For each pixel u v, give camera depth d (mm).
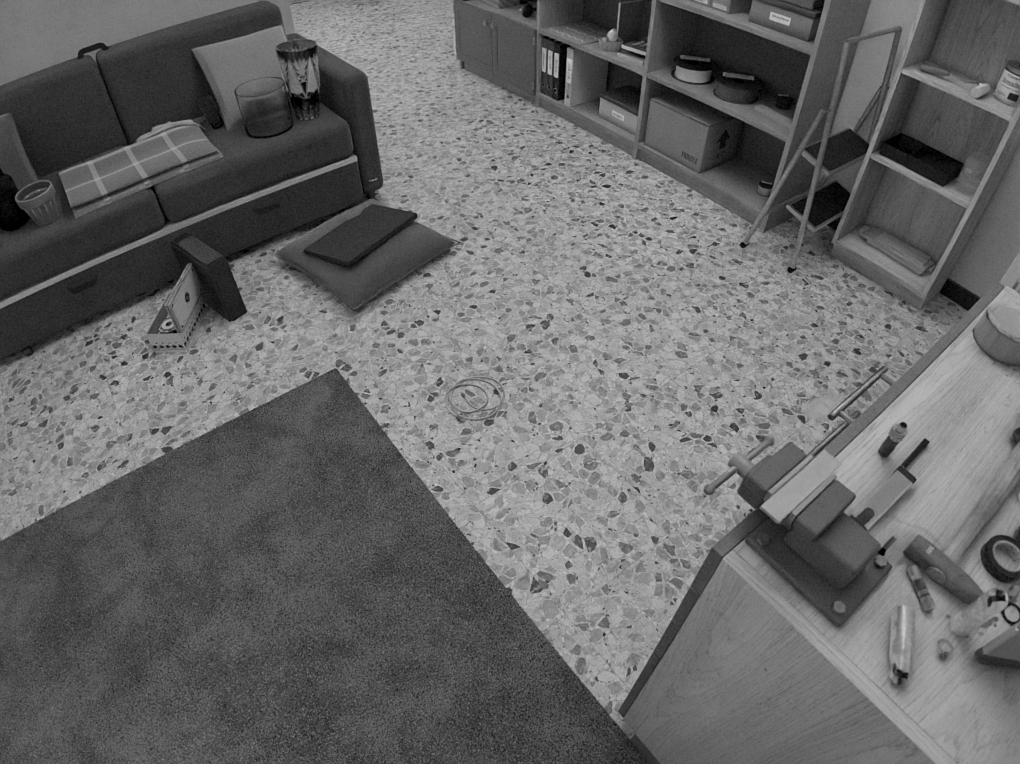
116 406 2005
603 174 2954
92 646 1439
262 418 1949
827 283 2390
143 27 2413
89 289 2188
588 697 1378
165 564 1604
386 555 1631
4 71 2158
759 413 1950
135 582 1566
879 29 2071
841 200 2384
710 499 1742
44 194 1933
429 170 3002
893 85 1931
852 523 640
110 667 1405
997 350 877
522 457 1853
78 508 1719
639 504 1737
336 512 1717
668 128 2804
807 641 619
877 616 629
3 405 2013
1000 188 1978
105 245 2128
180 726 1319
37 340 2162
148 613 1505
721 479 709
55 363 2152
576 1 3167
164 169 2160
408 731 1330
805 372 2067
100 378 2095
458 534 1672
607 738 1314
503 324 2244
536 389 2033
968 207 1910
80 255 2088
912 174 2032
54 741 1269
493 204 2781
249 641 1467
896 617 609
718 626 762
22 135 2164
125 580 1568
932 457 768
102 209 2069
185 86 2471
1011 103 1713
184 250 2181
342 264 2279
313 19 4826
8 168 2040
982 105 1720
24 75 2219
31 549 1618
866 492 736
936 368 877
